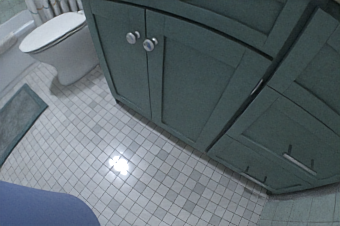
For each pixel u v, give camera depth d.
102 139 0.793
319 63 0.187
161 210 0.637
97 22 0.424
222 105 0.396
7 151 0.613
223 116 0.426
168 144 0.825
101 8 0.355
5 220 0.148
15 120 0.741
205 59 0.329
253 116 0.359
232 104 0.373
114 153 0.760
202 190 0.708
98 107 0.898
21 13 0.958
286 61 0.219
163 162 0.769
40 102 0.839
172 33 0.313
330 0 0.120
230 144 0.528
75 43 0.756
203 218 0.632
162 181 0.715
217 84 0.364
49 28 0.655
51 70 1.035
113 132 0.823
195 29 0.277
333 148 0.268
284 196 0.583
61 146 0.729
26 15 1.021
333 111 0.213
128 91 0.673
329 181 0.334
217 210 0.657
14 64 0.823
